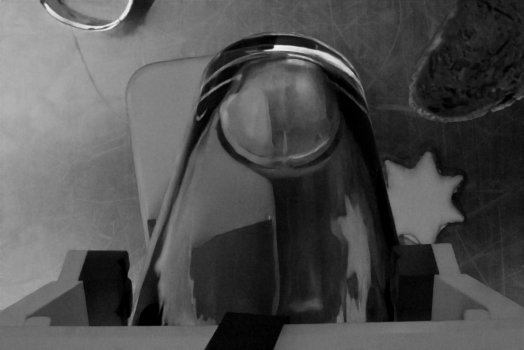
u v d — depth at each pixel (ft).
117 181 1.638
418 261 0.754
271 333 0.608
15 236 1.632
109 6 1.613
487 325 0.622
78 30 1.613
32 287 1.641
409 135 1.669
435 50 1.614
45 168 1.627
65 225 1.637
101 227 1.642
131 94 1.448
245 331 0.611
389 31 1.652
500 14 1.620
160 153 1.456
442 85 1.619
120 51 1.621
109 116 1.628
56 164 1.628
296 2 1.636
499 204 1.691
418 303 0.748
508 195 1.691
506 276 1.702
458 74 1.623
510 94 1.644
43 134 1.622
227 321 0.628
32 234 1.634
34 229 1.634
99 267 0.759
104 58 1.620
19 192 1.627
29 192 1.628
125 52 1.622
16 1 1.601
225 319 0.631
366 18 1.647
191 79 1.451
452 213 1.652
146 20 1.620
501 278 1.702
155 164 1.457
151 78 1.447
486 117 1.677
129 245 1.648
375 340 0.609
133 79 1.448
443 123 1.672
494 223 1.693
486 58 1.629
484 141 1.680
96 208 1.639
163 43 1.625
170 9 1.622
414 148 1.671
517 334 0.609
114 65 1.622
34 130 1.620
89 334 0.624
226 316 0.636
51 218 1.634
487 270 1.699
